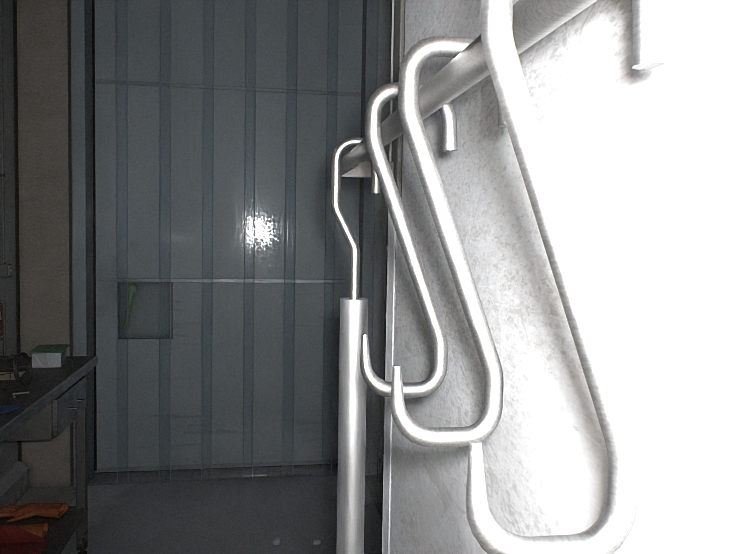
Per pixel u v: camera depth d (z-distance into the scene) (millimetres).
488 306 482
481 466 205
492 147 476
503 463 450
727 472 235
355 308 651
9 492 3482
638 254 292
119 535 3217
